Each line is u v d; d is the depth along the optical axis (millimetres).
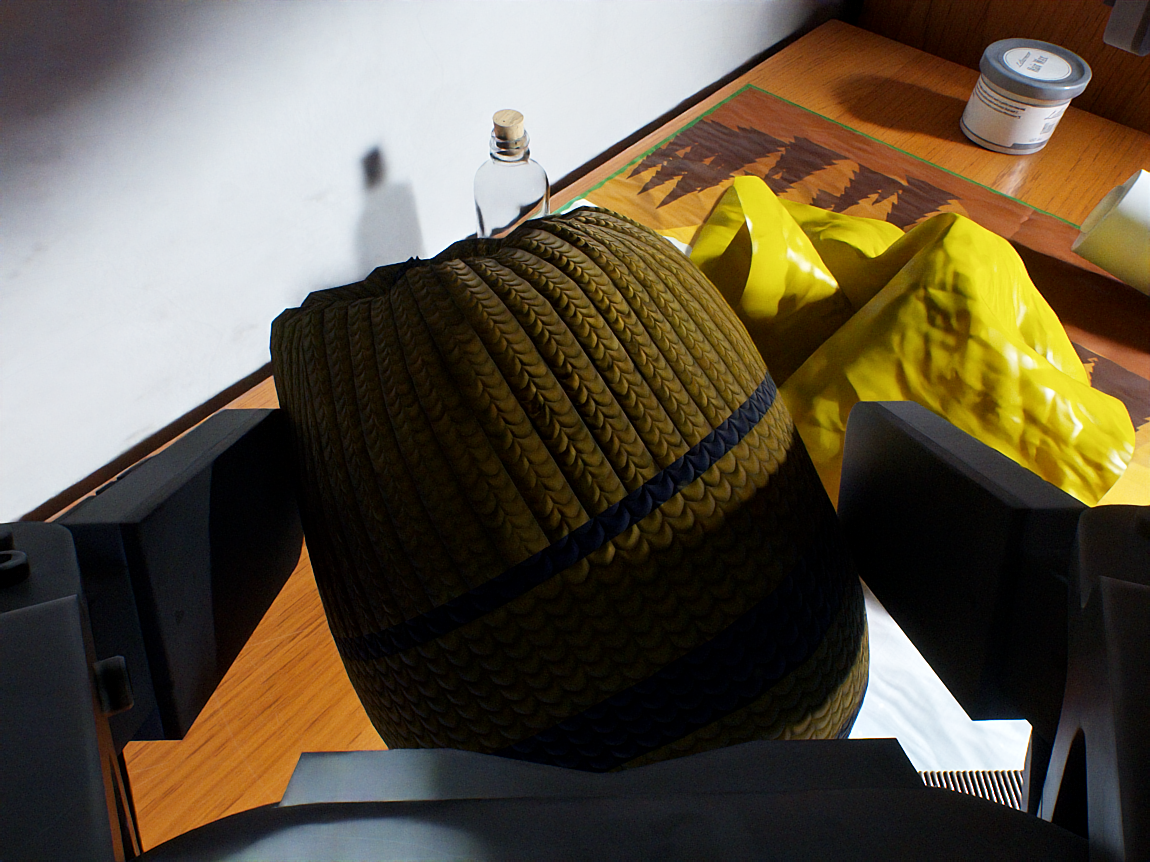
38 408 334
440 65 399
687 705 77
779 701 78
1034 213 500
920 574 82
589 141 536
